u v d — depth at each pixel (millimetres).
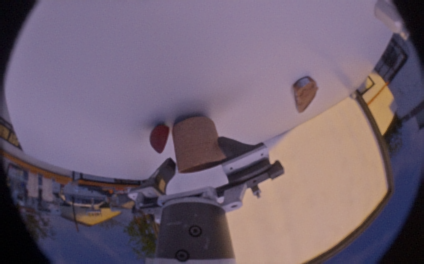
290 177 465
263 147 96
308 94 221
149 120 172
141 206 101
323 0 50
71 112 89
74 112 93
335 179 368
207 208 71
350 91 388
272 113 287
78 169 254
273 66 145
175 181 643
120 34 61
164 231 53
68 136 116
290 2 64
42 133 67
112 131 161
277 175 90
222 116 228
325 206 334
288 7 69
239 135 357
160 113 167
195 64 116
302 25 88
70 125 103
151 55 90
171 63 106
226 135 324
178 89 139
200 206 70
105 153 216
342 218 252
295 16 78
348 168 348
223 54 114
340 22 71
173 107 165
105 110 119
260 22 86
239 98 192
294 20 83
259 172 94
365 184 252
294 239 321
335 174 378
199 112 195
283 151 524
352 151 369
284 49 120
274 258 301
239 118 256
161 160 365
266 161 97
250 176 95
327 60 148
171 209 68
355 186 286
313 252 231
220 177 576
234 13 76
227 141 150
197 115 201
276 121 354
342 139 416
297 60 141
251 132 368
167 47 90
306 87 191
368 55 132
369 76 443
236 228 444
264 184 494
